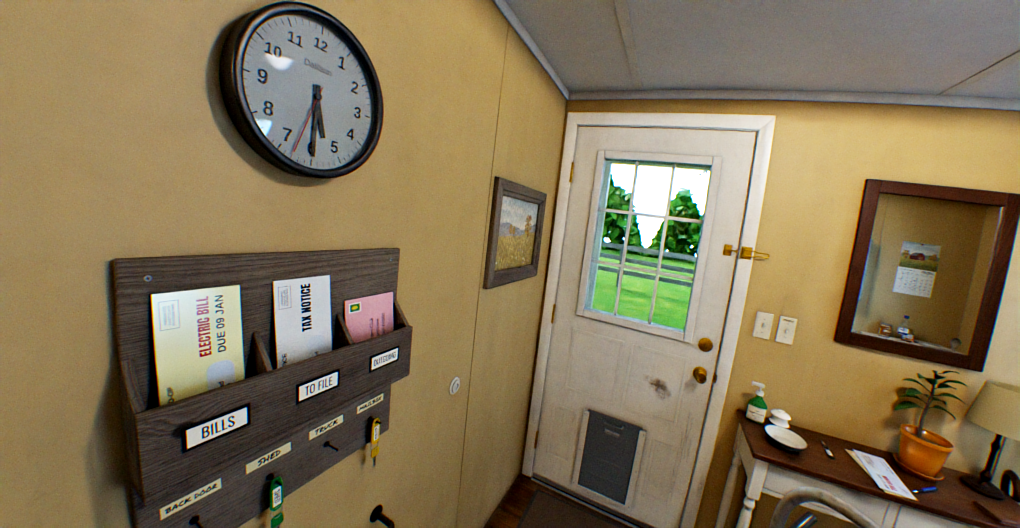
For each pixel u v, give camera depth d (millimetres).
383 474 854
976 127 1042
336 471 709
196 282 424
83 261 330
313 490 658
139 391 358
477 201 1090
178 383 404
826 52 1004
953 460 1099
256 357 499
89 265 335
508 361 1536
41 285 302
